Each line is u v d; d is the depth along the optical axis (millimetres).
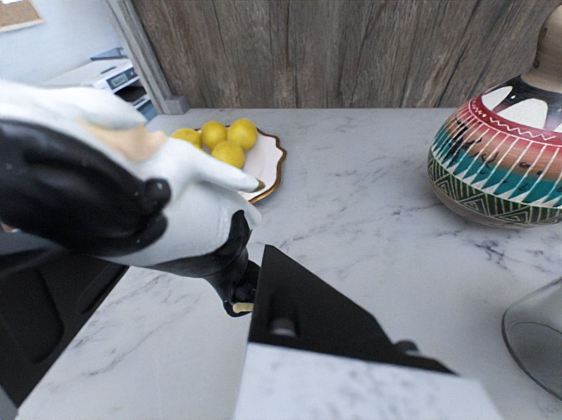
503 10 372
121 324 246
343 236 294
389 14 403
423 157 386
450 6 380
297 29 446
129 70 1289
